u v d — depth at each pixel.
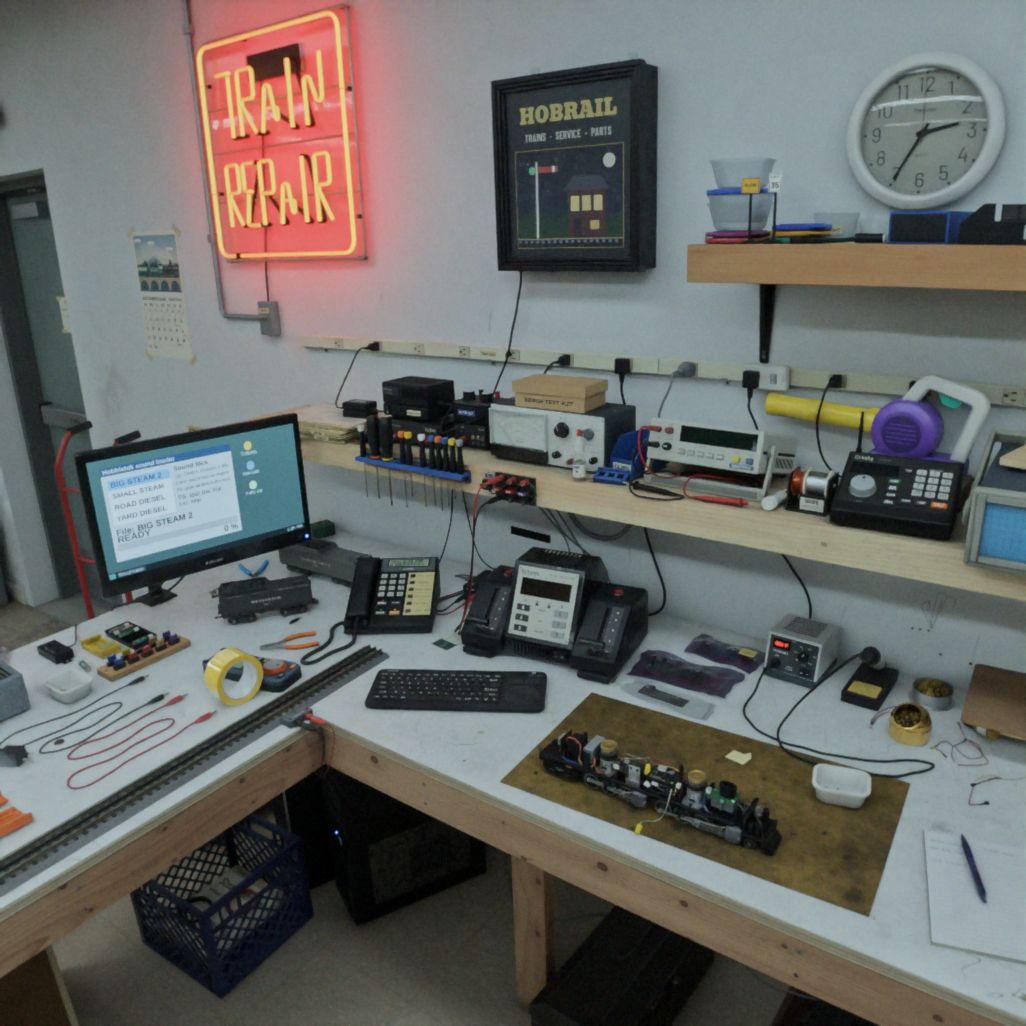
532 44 1.770
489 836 1.407
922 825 1.252
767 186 1.570
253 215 2.407
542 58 1.766
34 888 1.184
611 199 1.697
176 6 2.397
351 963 2.132
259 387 2.653
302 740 1.585
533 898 1.850
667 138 1.658
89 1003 2.015
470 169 1.955
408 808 2.218
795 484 1.455
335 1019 1.972
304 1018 1.975
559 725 1.550
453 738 1.527
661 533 1.927
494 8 1.798
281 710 1.613
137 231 2.819
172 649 1.862
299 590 2.015
